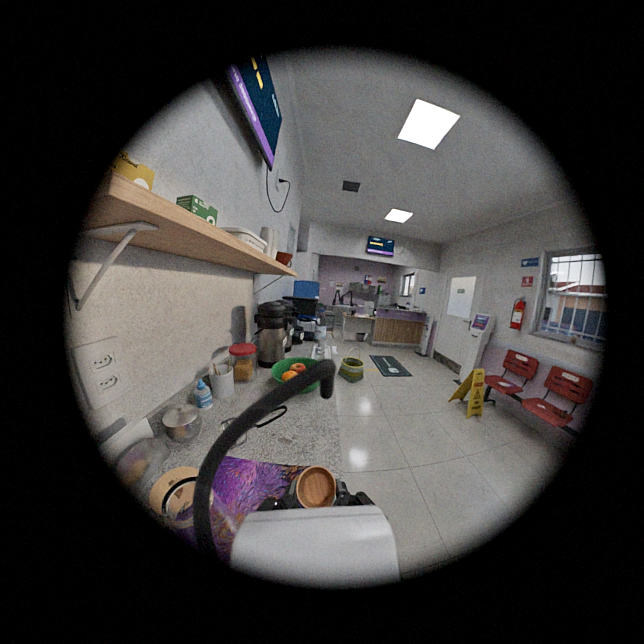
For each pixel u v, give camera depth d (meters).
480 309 2.300
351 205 2.367
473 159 1.046
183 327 0.389
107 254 0.175
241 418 0.054
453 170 1.258
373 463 1.042
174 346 0.358
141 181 0.133
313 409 0.494
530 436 1.111
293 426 0.413
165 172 0.242
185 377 0.397
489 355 2.048
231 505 0.193
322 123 0.990
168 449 0.243
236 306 0.682
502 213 1.663
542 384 1.246
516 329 1.585
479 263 2.334
